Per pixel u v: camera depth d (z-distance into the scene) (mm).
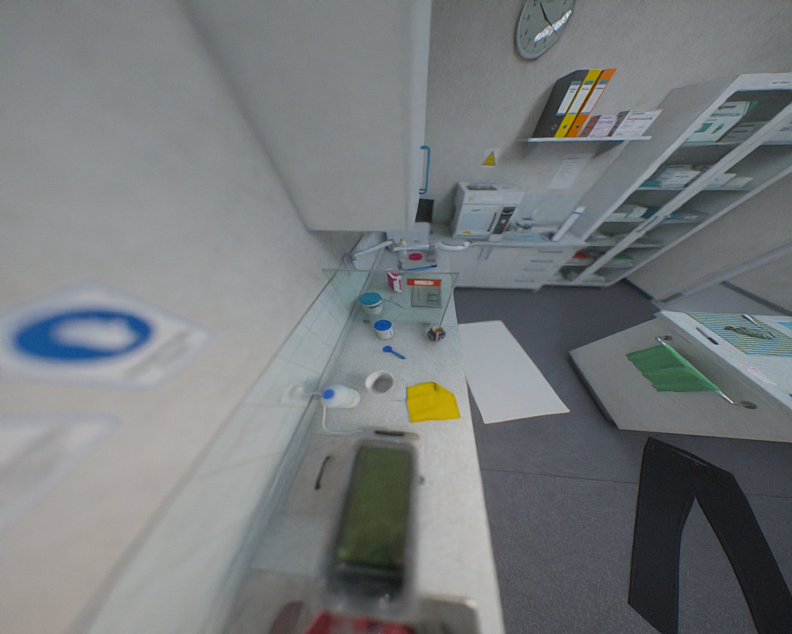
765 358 810
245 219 370
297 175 436
